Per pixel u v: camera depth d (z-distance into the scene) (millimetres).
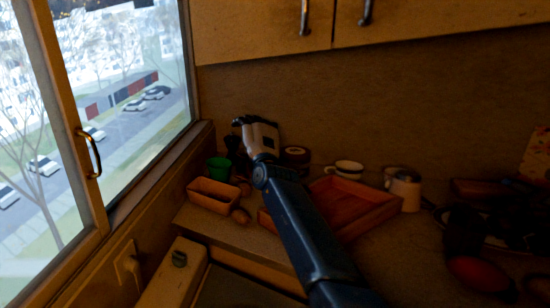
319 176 808
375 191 646
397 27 470
